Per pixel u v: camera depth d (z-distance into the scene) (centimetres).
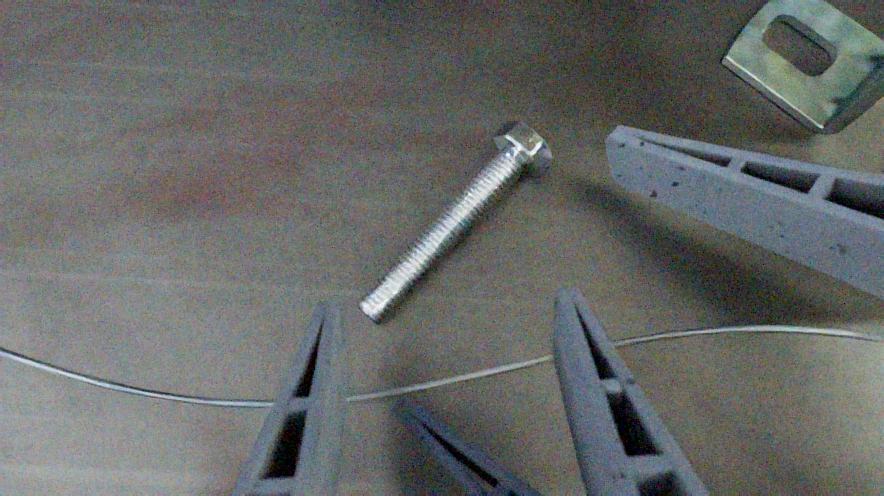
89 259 16.7
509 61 18.3
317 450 9.9
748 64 18.0
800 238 13.9
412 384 15.9
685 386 16.0
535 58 18.3
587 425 10.8
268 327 16.2
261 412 15.7
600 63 18.3
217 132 17.6
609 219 17.1
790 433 15.7
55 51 18.2
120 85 18.0
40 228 16.9
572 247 16.9
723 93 18.1
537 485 15.3
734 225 15.0
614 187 17.3
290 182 17.3
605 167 17.5
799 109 17.6
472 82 18.1
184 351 16.1
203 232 16.9
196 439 15.5
